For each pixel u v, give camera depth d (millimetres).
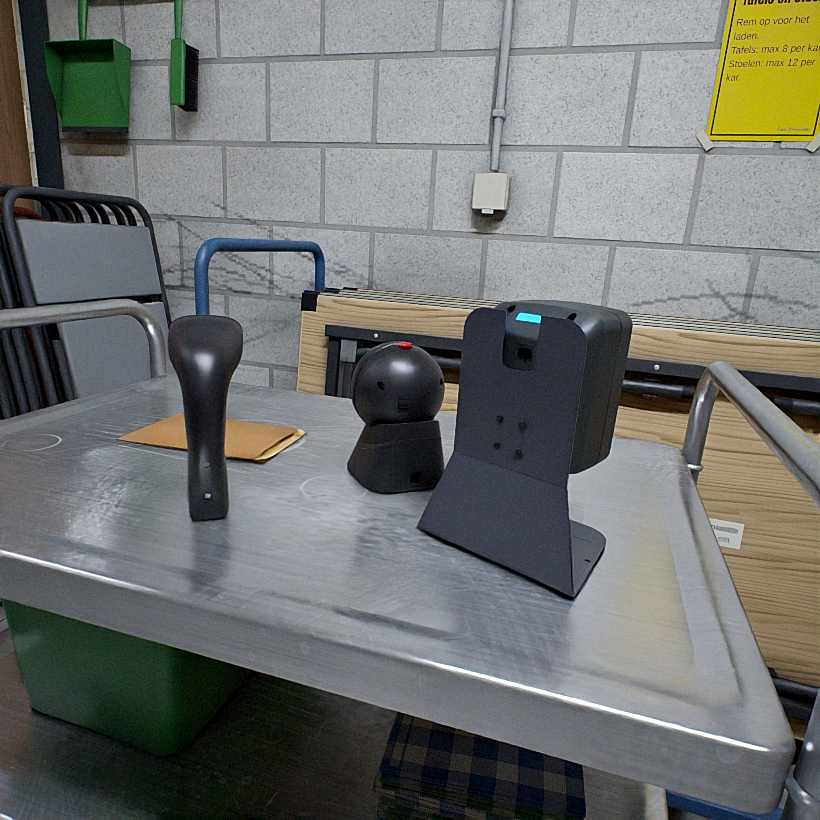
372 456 602
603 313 446
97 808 553
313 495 586
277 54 1517
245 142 1605
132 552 466
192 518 525
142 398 874
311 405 892
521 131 1383
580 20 1294
